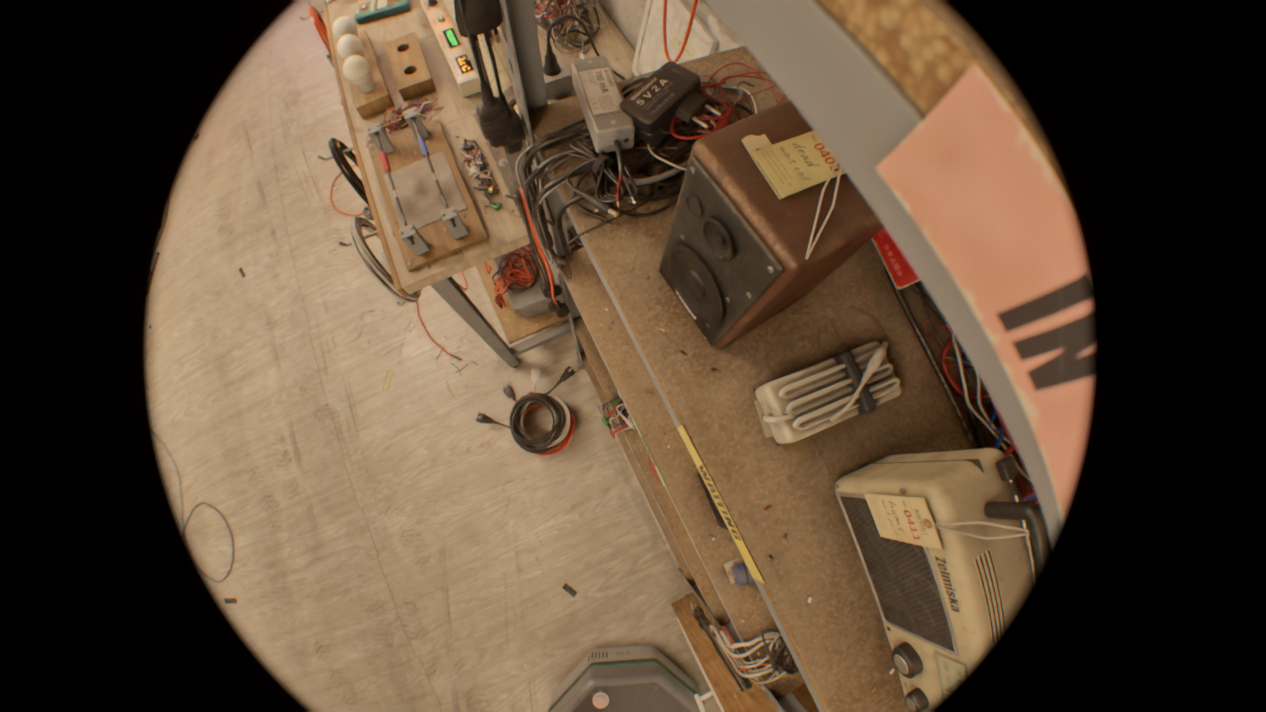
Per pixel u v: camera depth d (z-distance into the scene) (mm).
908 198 80
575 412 1584
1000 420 353
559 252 797
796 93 96
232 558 1363
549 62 829
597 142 398
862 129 84
